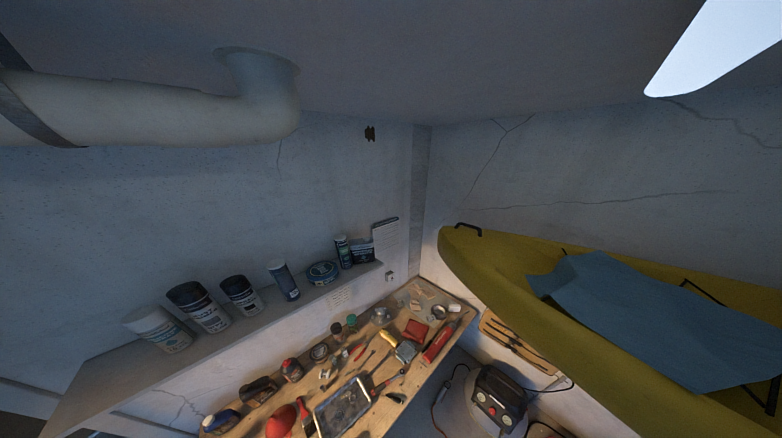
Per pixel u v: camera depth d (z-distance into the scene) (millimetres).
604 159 633
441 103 540
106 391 424
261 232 660
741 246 515
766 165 450
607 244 713
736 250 523
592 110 609
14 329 400
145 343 531
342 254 795
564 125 669
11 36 211
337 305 1088
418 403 1351
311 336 1063
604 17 192
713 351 310
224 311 570
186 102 223
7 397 421
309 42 230
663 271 520
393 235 1191
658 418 258
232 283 543
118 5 169
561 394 1137
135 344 528
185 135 237
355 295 1194
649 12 185
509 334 1119
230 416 753
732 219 509
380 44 236
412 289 1537
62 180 370
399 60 278
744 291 447
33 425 1264
